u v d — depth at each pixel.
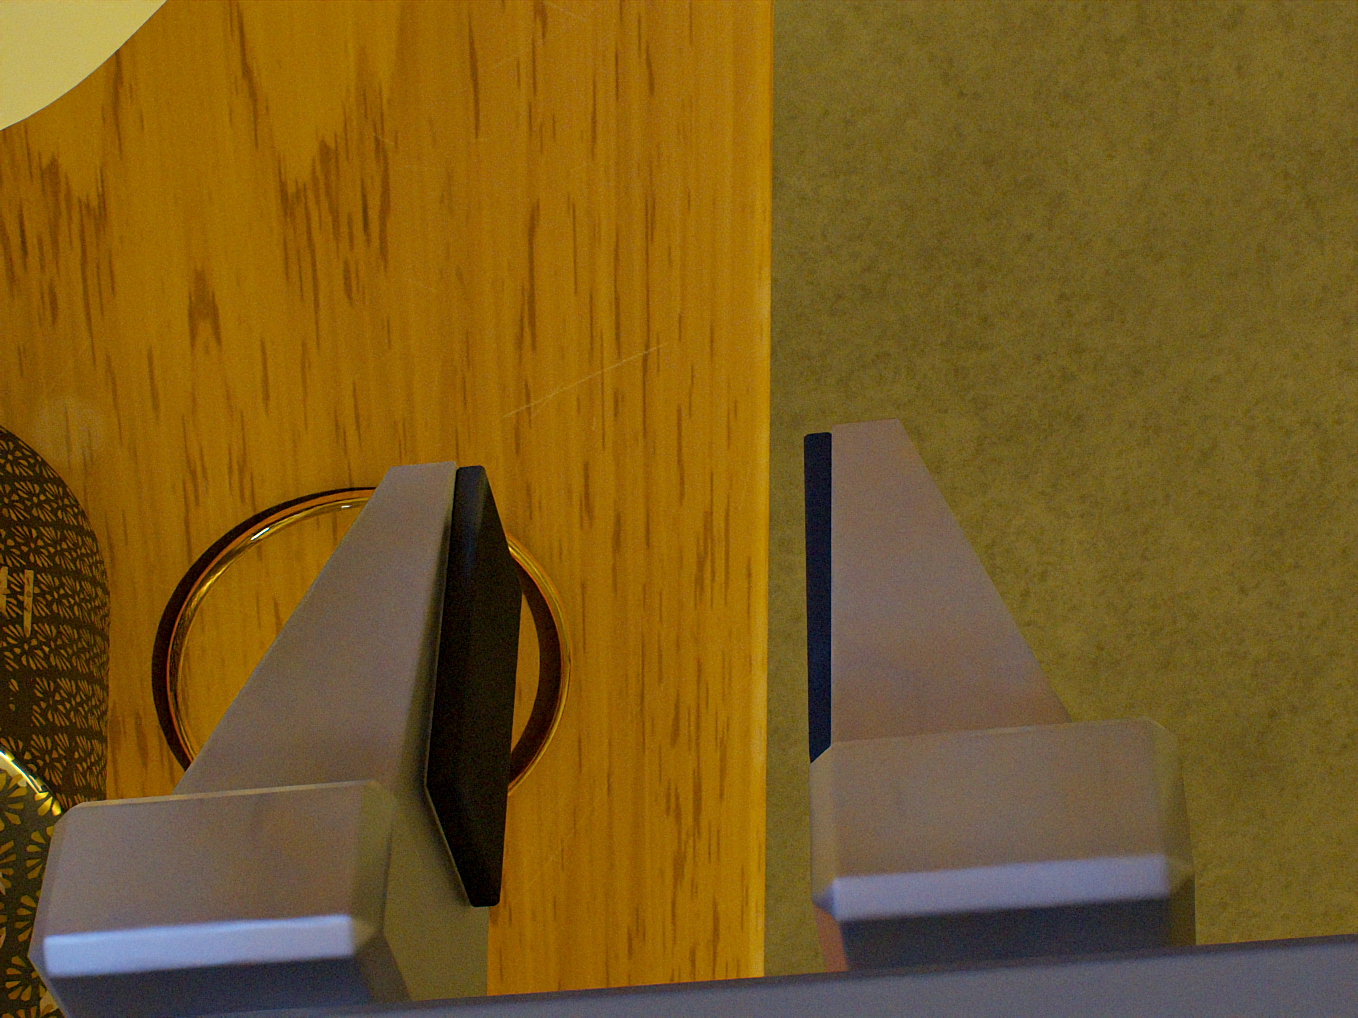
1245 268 1.444
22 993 0.359
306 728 0.167
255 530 0.436
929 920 0.146
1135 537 1.505
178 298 0.420
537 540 0.450
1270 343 1.467
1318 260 1.450
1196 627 1.538
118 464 0.431
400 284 0.426
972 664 0.162
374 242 0.422
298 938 0.151
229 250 0.419
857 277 1.407
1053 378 1.453
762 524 0.456
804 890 1.569
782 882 1.564
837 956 0.150
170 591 0.442
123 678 0.447
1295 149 1.419
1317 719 1.581
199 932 0.151
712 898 0.487
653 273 0.433
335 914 0.150
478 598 0.180
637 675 0.464
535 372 0.436
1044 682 0.160
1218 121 1.404
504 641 0.188
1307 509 1.517
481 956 0.181
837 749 0.152
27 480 0.415
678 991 0.140
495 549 0.188
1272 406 1.484
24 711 0.357
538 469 0.444
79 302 0.418
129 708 0.450
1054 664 1.532
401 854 0.157
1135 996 0.136
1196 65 1.389
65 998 0.154
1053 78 1.378
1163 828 0.146
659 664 0.464
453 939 0.173
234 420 0.431
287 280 0.422
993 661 0.162
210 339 0.424
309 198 0.417
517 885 0.478
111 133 0.407
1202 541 1.514
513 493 0.445
